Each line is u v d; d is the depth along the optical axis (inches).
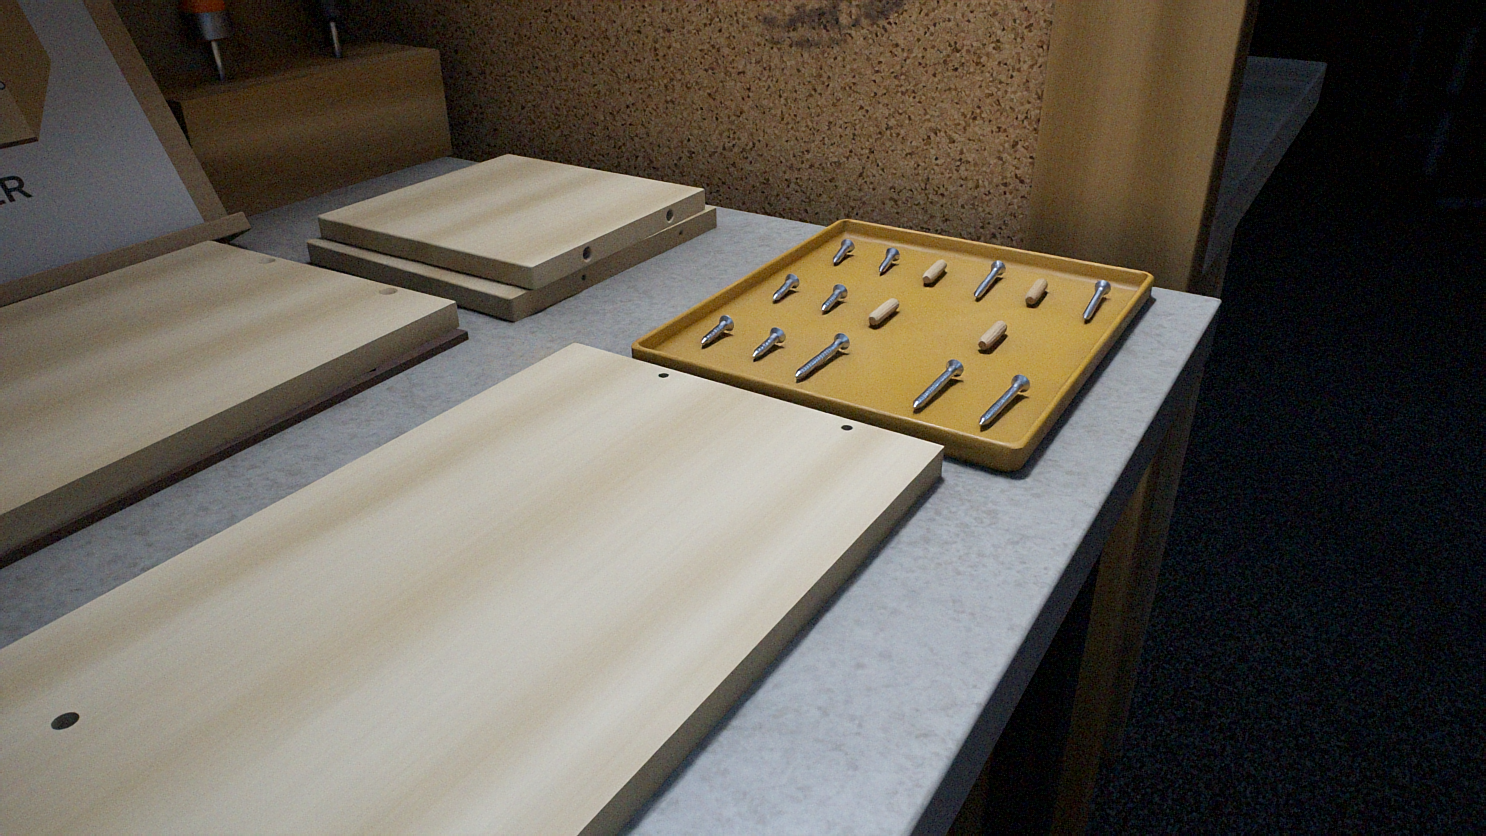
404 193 23.66
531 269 19.76
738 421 15.56
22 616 12.44
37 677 10.85
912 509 14.41
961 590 12.87
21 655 11.14
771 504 13.64
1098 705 27.67
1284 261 111.56
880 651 11.91
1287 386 86.49
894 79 23.87
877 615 12.46
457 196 23.48
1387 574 64.67
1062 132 22.21
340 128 26.82
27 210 20.36
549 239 21.03
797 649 11.94
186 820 9.29
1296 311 99.97
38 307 18.80
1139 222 22.17
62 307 18.80
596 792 9.55
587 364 17.21
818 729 10.88
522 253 20.33
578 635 11.41
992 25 22.32
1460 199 123.27
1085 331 19.25
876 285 21.19
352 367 17.38
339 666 10.99
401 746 10.03
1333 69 173.80
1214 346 93.19
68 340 17.59
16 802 9.47
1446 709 54.78
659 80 27.01
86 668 10.97
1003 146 23.24
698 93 26.59
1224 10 19.83
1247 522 69.49
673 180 28.05
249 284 19.78
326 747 10.02
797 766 10.45
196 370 16.63
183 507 14.43
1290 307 100.81
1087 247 22.93
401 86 28.10
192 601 11.92
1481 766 51.47
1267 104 32.12
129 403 15.67
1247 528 68.89
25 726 10.26
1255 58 38.57
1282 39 188.31
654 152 27.99
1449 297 102.96
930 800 10.16
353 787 9.61
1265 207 127.52
